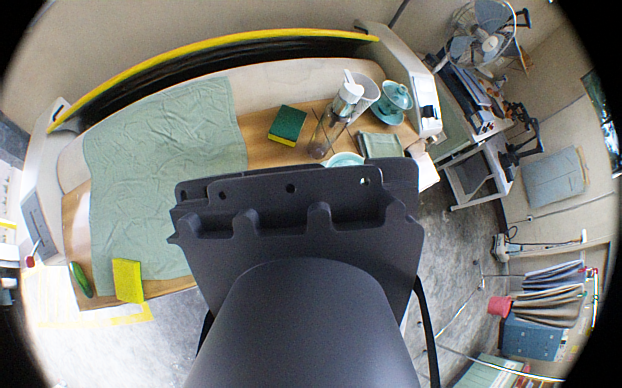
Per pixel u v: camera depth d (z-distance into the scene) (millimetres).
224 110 343
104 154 256
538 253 1104
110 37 210
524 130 1131
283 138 344
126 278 215
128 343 736
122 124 264
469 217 1675
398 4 439
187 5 278
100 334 657
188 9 293
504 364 681
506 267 1719
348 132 404
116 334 723
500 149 1058
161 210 284
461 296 1399
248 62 445
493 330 1400
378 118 416
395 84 390
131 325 799
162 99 293
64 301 580
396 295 51
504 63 870
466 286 1443
